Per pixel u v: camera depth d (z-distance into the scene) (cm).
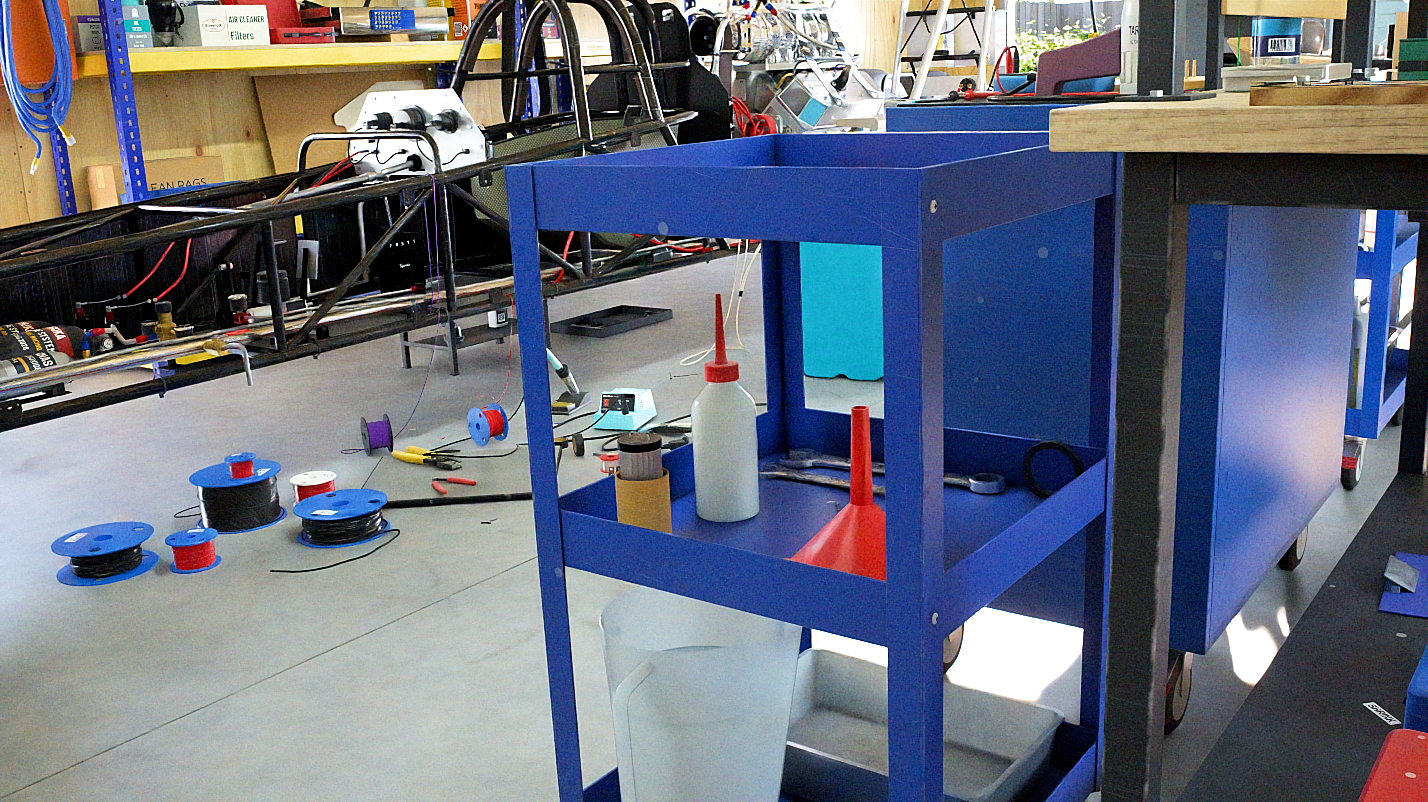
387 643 223.9
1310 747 134.8
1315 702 144.0
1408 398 217.0
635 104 434.5
